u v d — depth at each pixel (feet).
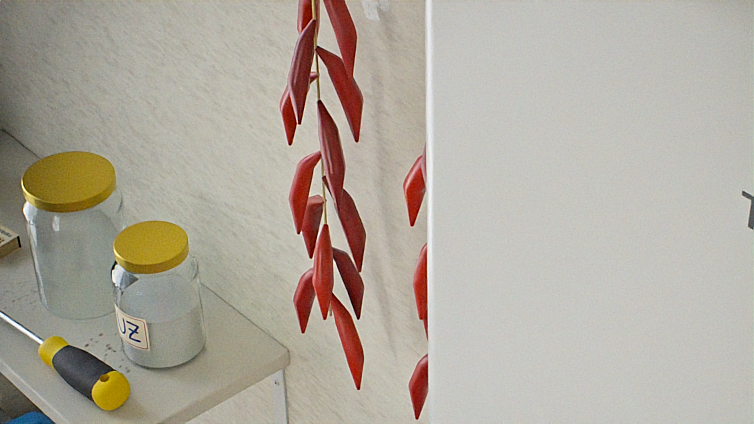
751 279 1.771
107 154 5.229
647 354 1.963
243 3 4.223
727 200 1.746
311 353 4.775
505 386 2.225
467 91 2.004
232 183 4.687
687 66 1.704
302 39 3.745
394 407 4.546
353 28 3.670
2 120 5.754
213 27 4.389
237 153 4.589
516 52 1.902
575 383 2.099
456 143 2.067
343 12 3.654
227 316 4.987
